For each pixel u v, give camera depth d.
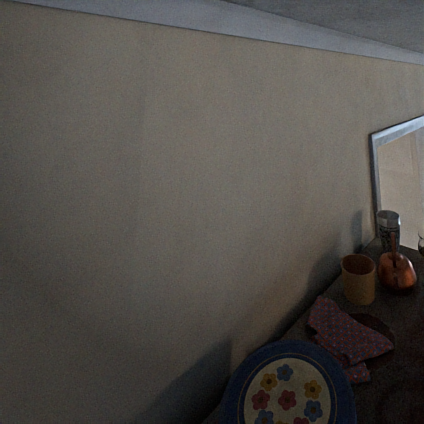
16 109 0.377
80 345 0.393
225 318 0.566
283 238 0.720
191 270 0.527
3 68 0.373
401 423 0.470
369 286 0.735
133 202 0.468
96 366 0.403
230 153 0.631
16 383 0.343
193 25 0.597
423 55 1.846
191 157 0.558
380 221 0.947
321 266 0.821
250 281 0.625
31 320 0.360
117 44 0.483
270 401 0.434
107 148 0.451
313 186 0.844
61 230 0.394
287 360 0.499
